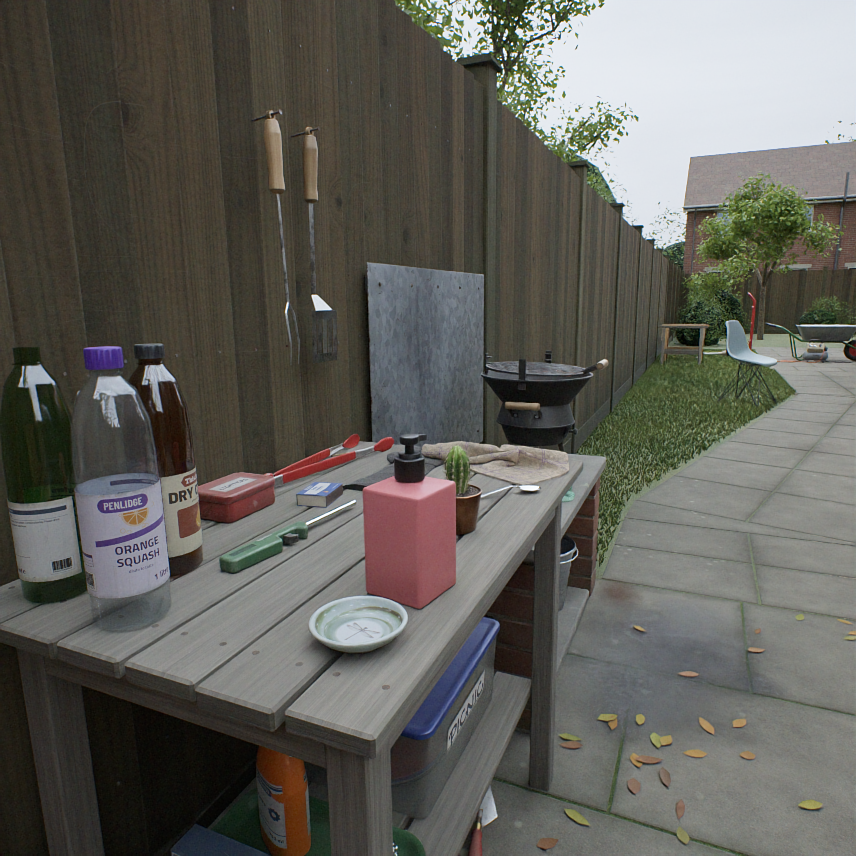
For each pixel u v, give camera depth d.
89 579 0.622
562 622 1.991
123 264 0.894
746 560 2.537
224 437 1.113
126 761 0.960
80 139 0.827
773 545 2.687
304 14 1.233
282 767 0.893
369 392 1.577
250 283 1.147
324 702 0.515
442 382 1.962
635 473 3.757
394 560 0.673
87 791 0.780
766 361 6.166
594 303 4.655
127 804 0.969
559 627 1.961
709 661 1.834
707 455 4.239
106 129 0.855
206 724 0.621
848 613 2.103
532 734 1.342
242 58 1.084
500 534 0.881
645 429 4.940
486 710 1.257
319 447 1.394
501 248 2.510
